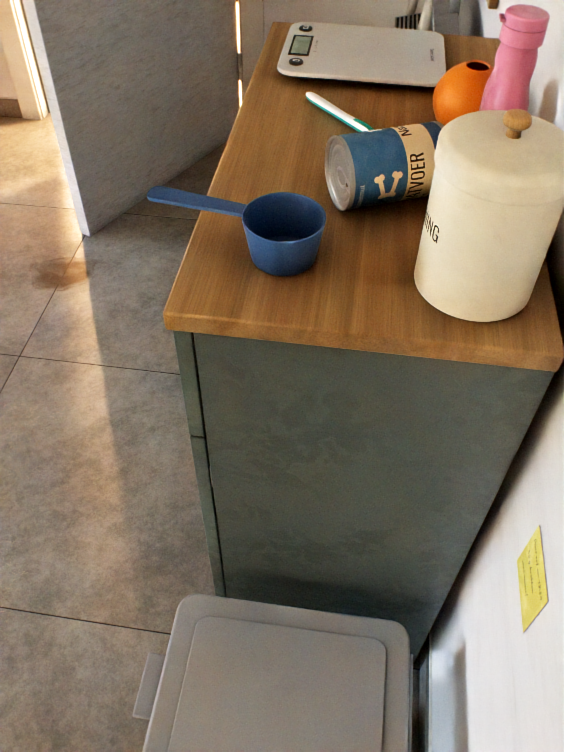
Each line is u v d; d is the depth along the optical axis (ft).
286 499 2.618
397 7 6.429
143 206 6.703
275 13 6.631
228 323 1.903
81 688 3.699
